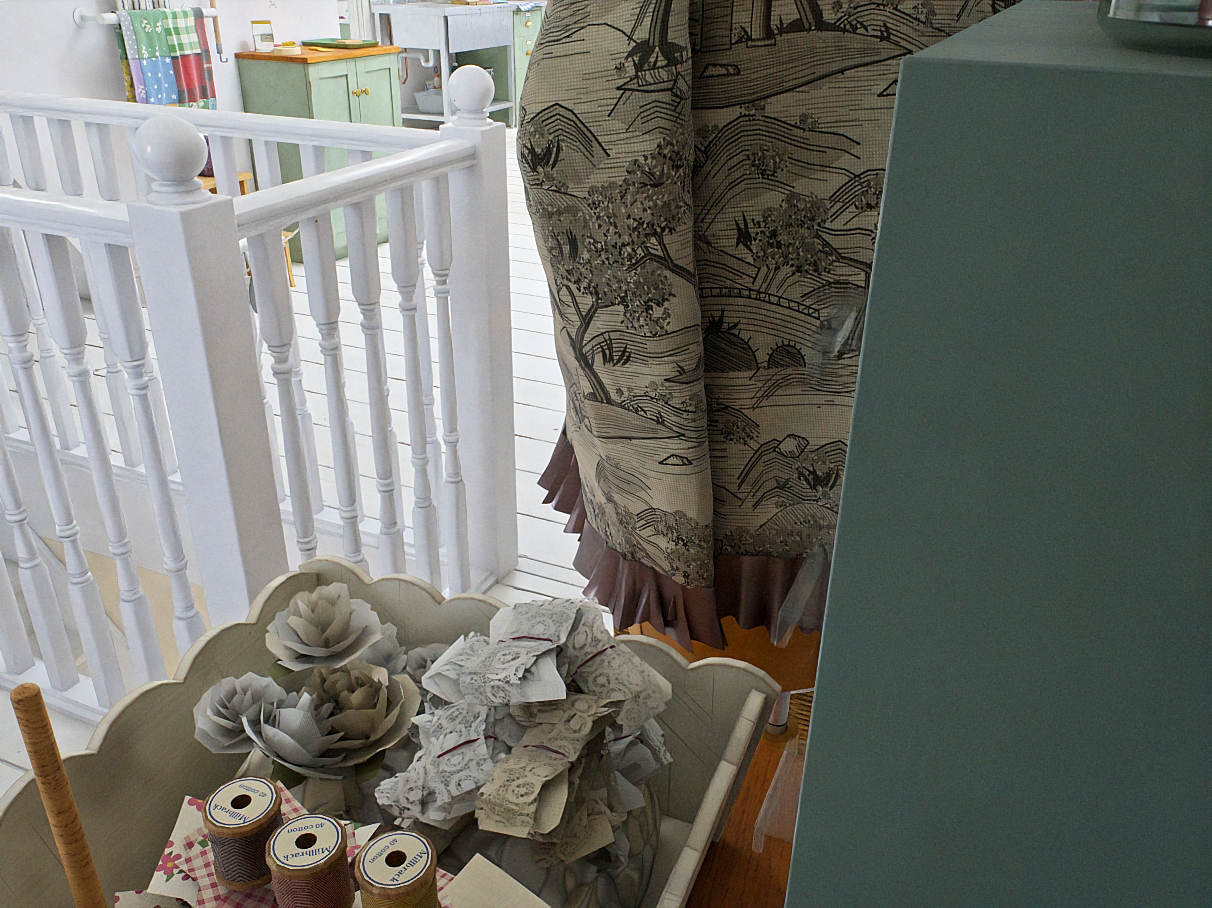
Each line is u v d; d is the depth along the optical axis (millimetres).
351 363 3372
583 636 505
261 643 604
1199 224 151
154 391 2474
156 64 3601
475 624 611
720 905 550
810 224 630
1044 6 346
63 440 2686
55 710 1822
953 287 169
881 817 222
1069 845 206
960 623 195
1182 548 172
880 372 181
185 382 1316
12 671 1870
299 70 4022
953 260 168
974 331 171
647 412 670
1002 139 157
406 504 2520
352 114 4304
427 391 2119
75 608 1695
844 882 235
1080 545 179
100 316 2435
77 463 2668
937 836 218
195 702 558
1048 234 160
